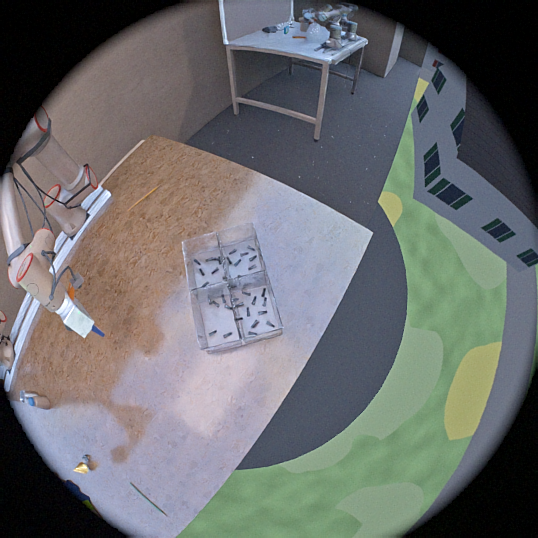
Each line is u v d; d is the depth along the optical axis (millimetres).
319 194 1831
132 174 1032
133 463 621
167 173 1017
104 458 615
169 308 811
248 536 6463
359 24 2007
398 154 13450
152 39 1003
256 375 737
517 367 5765
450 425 7297
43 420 635
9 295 1000
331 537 5749
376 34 2030
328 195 1828
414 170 12917
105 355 753
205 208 940
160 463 629
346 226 902
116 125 1304
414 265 12916
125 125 1376
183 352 762
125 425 670
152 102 1451
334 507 7176
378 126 2170
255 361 751
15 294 1058
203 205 945
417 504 5308
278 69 2527
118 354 756
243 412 698
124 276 853
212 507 7941
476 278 9622
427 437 7722
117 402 697
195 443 661
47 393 683
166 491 590
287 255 866
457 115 9149
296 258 861
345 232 893
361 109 2280
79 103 915
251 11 1298
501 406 5587
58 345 758
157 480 604
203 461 640
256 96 2350
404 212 13700
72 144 1063
